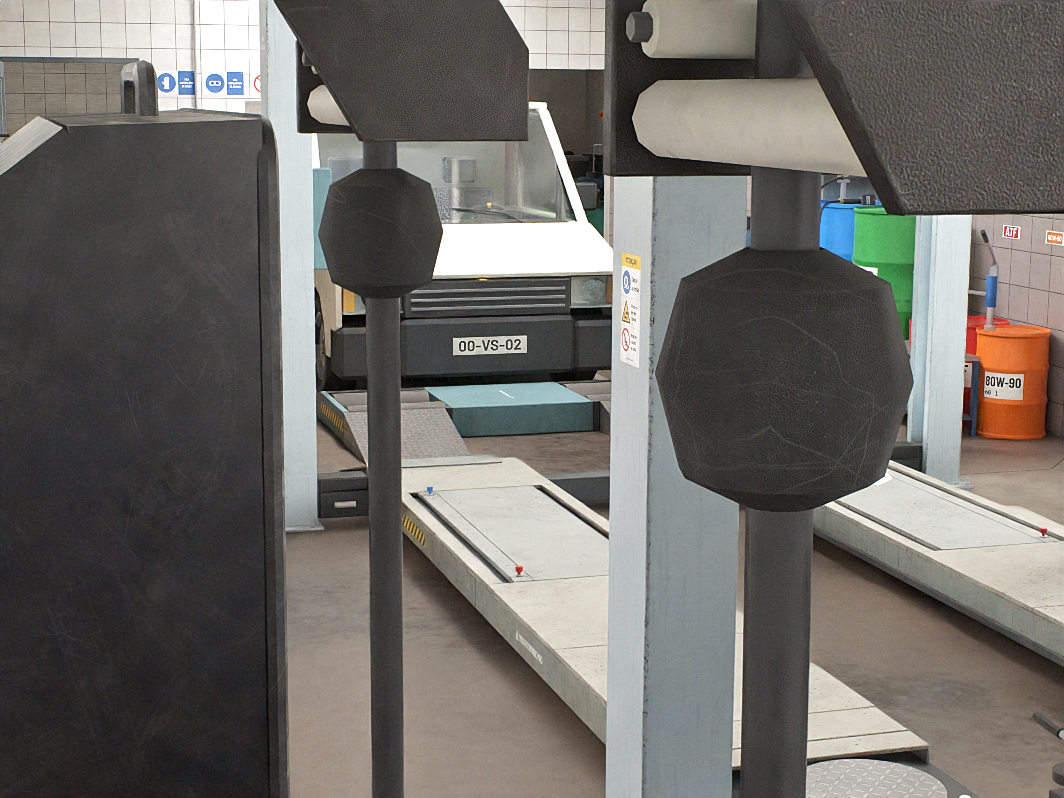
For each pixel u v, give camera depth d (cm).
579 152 1958.9
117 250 122.4
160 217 122.8
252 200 124.5
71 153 120.4
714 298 34.3
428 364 1022.1
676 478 320.6
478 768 492.3
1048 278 984.4
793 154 29.4
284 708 130.9
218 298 124.9
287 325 744.2
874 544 687.2
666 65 36.6
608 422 971.6
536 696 551.4
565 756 501.7
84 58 1453.2
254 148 123.9
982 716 536.3
